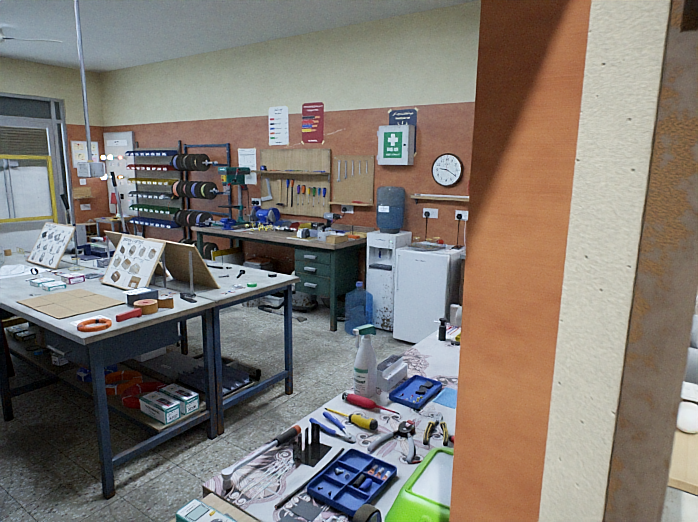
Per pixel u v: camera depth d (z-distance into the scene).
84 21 4.593
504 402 0.510
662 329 0.412
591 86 0.420
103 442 2.142
